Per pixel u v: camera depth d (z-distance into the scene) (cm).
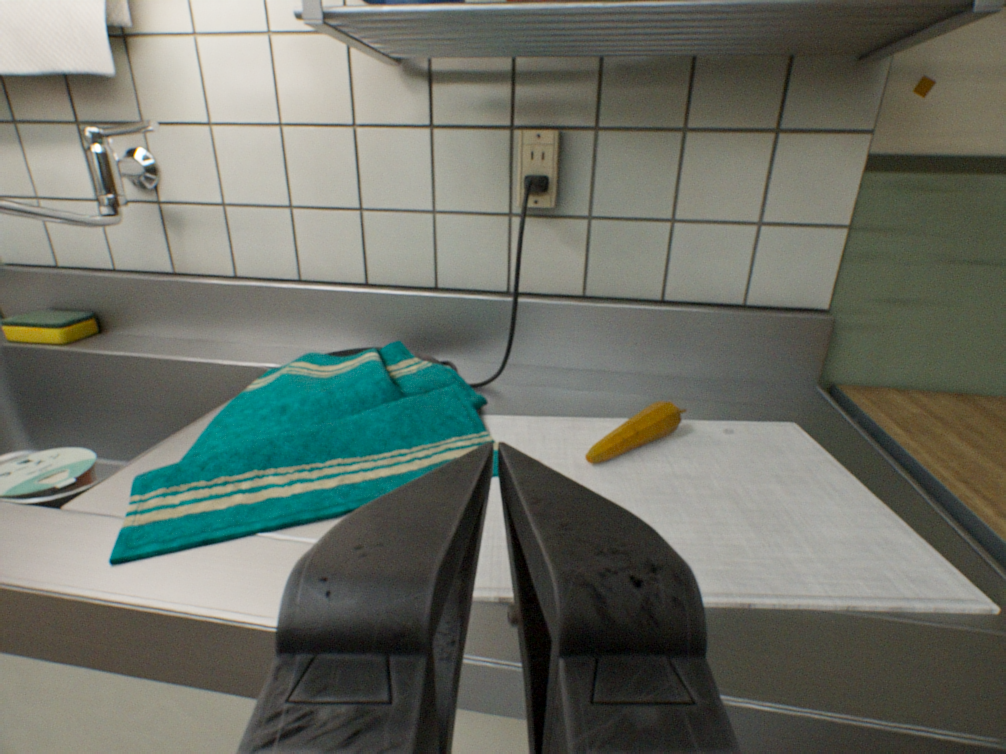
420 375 60.7
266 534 37.9
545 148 61.3
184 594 32.5
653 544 7.9
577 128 62.8
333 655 6.8
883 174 59.7
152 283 76.9
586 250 67.7
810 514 40.8
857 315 65.6
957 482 46.3
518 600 10.8
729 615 31.8
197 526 37.9
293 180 70.3
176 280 76.1
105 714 38.2
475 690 29.3
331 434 47.7
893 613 32.2
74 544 36.5
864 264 63.4
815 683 27.7
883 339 66.2
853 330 66.3
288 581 6.9
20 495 52.5
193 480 41.9
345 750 5.8
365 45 52.7
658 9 41.1
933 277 62.7
